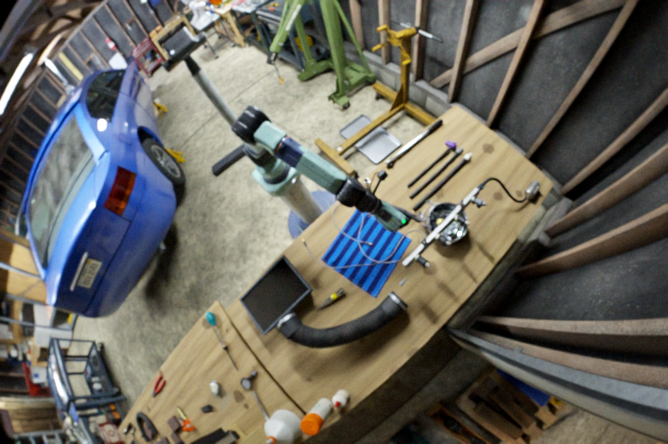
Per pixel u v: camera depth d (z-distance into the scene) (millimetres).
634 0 363
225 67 2717
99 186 776
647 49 518
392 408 1468
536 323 752
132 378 1373
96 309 930
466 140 1108
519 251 1783
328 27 1464
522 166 1065
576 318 672
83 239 713
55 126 501
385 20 1635
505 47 1193
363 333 764
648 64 568
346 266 933
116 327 1543
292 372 806
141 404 711
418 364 1572
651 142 806
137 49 2292
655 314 344
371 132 2029
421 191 1026
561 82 1101
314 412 639
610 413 246
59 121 521
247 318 868
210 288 1737
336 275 924
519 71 1279
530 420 1209
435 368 1559
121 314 1600
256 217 1928
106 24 1405
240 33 2690
